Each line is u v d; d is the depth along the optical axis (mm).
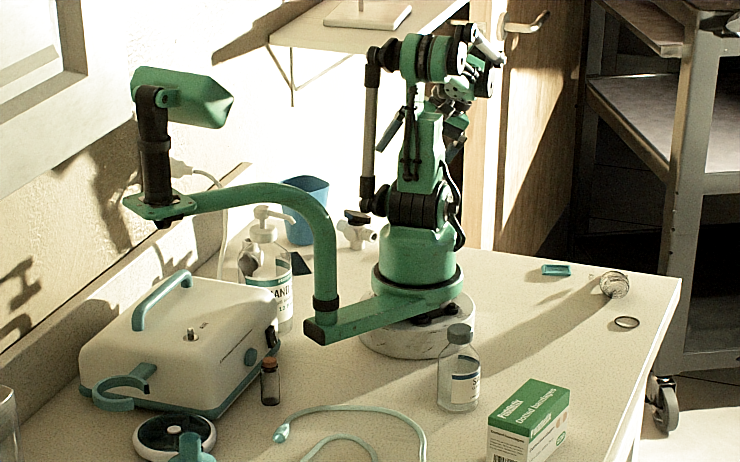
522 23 2970
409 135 1676
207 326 1637
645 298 1913
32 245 1613
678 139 2849
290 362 1755
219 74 1990
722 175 2886
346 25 2151
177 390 1609
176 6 1834
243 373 1669
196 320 1651
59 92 981
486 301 1904
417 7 2259
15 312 1605
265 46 2121
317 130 2383
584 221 3661
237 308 1678
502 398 1678
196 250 1975
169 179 1489
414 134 1679
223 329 1633
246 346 1663
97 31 1014
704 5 2762
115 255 1801
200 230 1975
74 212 1687
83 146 1024
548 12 2874
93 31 1009
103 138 1719
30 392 1627
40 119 965
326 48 2098
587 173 3593
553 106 3418
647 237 3662
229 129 2054
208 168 2011
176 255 1918
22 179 957
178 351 1589
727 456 3064
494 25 2756
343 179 2547
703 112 2805
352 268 1995
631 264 3516
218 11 1951
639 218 4207
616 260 3537
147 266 1844
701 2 2782
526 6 2977
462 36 1640
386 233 1743
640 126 3158
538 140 3325
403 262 1724
